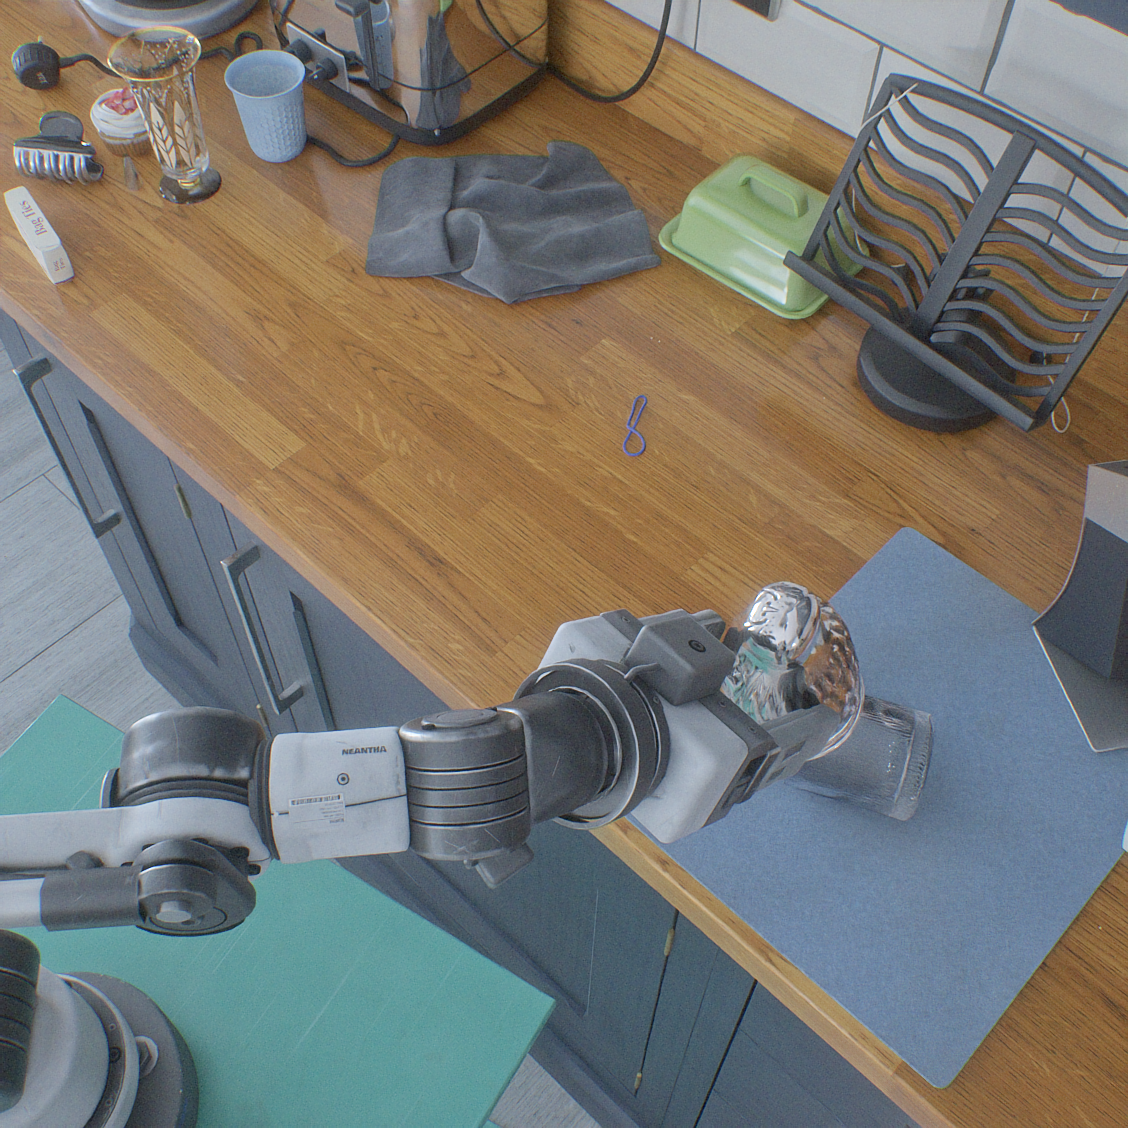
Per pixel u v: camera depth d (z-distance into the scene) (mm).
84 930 903
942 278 1077
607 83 1418
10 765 973
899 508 1117
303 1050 859
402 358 1211
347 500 1117
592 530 1101
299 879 925
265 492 1121
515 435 1160
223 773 469
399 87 1315
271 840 472
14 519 2231
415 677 1152
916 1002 877
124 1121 757
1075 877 927
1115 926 912
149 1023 824
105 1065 744
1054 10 1019
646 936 1132
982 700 1008
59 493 2263
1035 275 1028
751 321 1242
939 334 1166
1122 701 1003
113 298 1252
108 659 2076
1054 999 883
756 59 1259
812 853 936
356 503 1115
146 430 1190
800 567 1082
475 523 1104
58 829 460
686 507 1116
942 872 929
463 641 1038
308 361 1208
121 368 1201
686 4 1280
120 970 888
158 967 889
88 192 1339
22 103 1420
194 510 1342
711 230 1243
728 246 1241
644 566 1081
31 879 422
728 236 1233
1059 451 1155
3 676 2057
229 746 477
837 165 1257
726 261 1254
